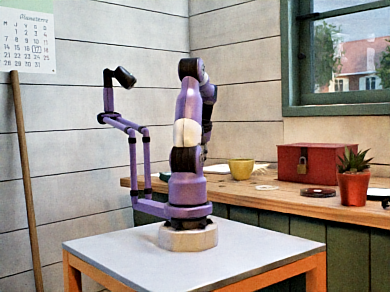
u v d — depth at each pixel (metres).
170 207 1.058
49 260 1.723
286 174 1.538
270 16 1.874
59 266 1.755
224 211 1.403
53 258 1.735
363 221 1.057
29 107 1.652
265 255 0.994
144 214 1.695
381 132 1.576
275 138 1.896
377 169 1.595
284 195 1.291
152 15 2.055
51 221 1.726
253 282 0.917
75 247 1.097
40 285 1.551
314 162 1.458
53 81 1.717
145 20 2.027
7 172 1.600
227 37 2.048
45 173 1.703
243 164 1.583
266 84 1.912
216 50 2.100
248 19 1.956
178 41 2.175
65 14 1.745
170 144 2.156
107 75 1.376
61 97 1.742
